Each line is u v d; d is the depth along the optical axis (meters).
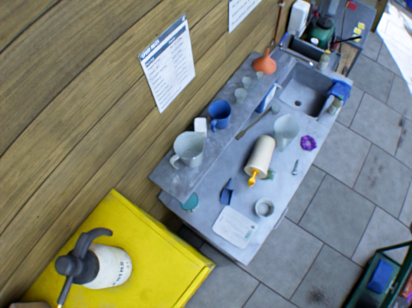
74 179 0.755
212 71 1.143
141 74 0.757
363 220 2.144
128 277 0.803
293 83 2.120
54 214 0.756
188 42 0.855
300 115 1.736
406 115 2.530
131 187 1.099
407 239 1.961
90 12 0.503
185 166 1.167
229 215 1.491
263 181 1.572
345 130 2.563
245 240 1.417
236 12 1.011
